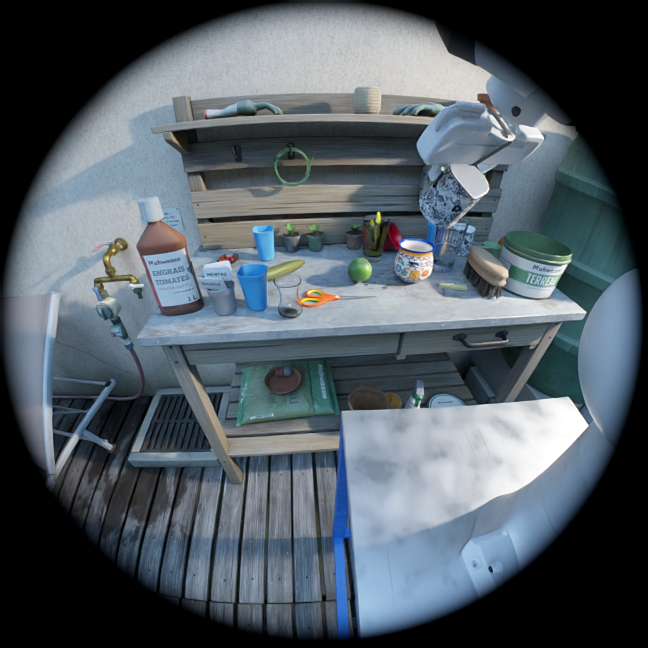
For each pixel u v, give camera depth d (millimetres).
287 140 786
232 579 851
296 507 1065
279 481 1150
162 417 1317
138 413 1409
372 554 307
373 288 748
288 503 1077
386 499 361
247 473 1187
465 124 310
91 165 824
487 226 994
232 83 743
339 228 962
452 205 428
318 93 751
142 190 900
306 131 845
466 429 442
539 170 951
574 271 752
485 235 1015
